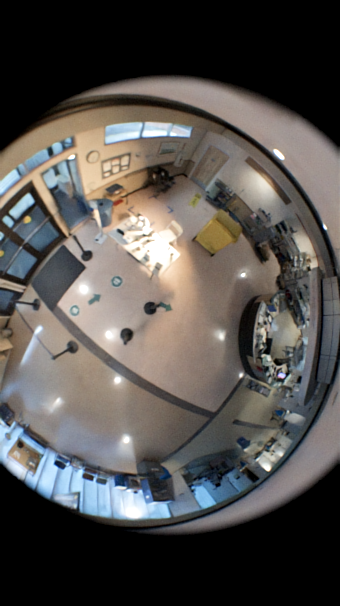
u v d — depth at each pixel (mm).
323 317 1898
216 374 3690
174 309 3413
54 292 2475
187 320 3502
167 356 3265
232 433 3890
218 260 3996
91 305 2792
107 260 2970
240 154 1928
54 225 1932
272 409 5015
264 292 4703
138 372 3005
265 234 4207
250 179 2626
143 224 2337
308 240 3443
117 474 2031
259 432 4699
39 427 1547
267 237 4094
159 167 2773
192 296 3597
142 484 1872
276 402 5136
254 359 3298
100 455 2134
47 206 1308
